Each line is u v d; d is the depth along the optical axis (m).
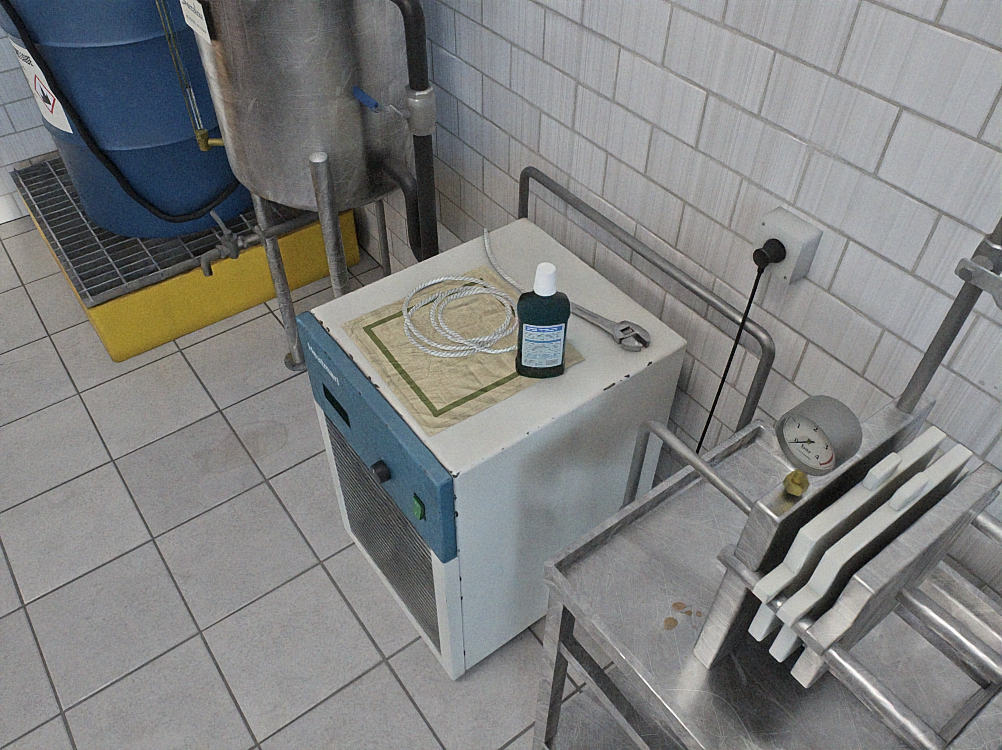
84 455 2.110
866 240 1.107
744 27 1.119
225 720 1.636
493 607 1.532
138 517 1.976
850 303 1.175
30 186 2.570
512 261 1.506
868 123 1.030
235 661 1.722
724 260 1.349
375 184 1.602
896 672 0.970
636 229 1.505
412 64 1.310
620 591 1.043
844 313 1.192
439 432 1.213
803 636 0.745
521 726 1.632
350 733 1.619
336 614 1.800
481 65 1.686
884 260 1.099
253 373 2.324
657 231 1.457
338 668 1.713
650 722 1.468
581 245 1.673
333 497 2.023
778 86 1.115
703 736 0.885
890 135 1.013
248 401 2.248
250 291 2.479
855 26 0.988
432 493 1.175
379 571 1.767
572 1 1.377
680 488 1.153
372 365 1.310
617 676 1.527
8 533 1.941
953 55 0.909
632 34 1.297
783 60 1.091
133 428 2.175
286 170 1.543
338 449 1.568
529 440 1.226
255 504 2.005
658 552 1.084
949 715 0.934
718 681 0.960
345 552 1.912
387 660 1.728
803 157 1.133
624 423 1.396
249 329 2.455
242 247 1.746
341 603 1.819
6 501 2.006
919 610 0.802
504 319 1.391
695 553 1.083
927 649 0.991
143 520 1.972
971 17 0.877
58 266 2.652
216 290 2.401
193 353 2.380
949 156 0.962
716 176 1.282
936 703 0.944
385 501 1.438
